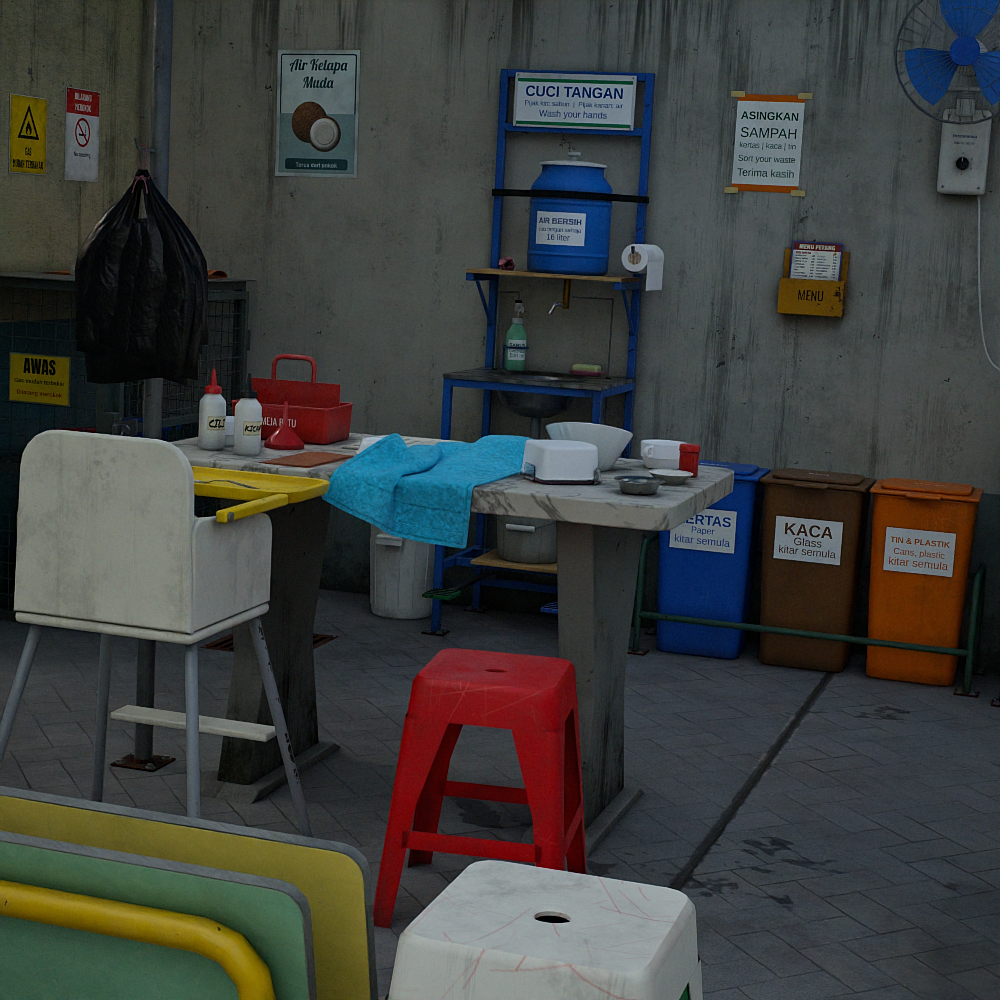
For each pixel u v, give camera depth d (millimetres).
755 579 5872
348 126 6109
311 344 6250
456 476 3748
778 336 5753
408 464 3750
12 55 5579
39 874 1990
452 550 6183
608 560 3831
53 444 3174
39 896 1964
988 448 5596
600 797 3971
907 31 5519
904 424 5666
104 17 6060
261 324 6299
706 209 5774
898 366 5650
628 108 5752
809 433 5760
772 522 5499
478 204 6004
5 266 5654
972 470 5619
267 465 3787
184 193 6328
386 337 6162
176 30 6262
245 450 3911
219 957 1897
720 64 5704
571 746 3564
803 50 5621
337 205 6158
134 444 3125
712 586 5589
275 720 3485
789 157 5672
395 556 5893
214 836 2066
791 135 5662
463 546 3640
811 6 5597
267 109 6194
